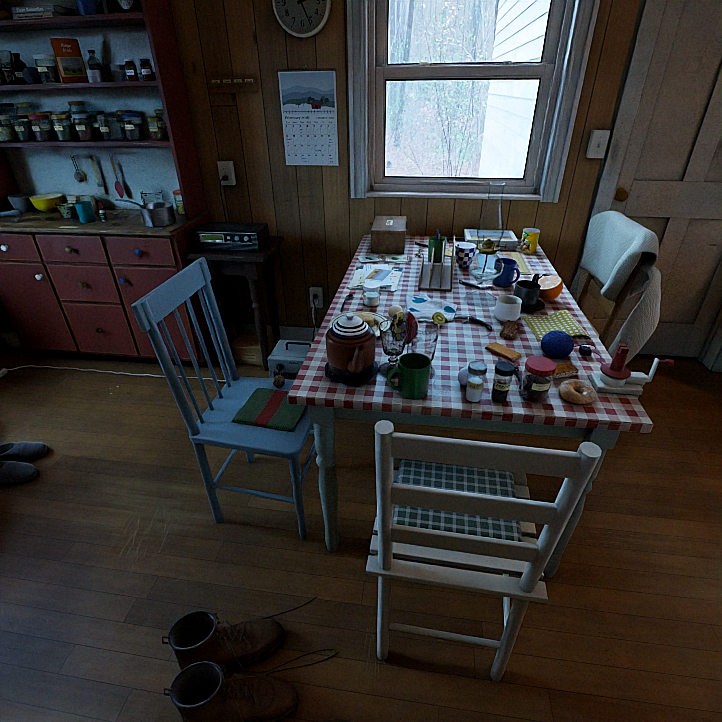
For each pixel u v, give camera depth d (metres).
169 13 2.003
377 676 1.263
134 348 2.589
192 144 2.285
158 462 2.002
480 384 1.090
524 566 1.063
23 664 1.294
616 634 1.350
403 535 0.961
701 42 1.924
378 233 2.073
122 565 1.568
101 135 2.284
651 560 1.559
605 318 2.658
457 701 1.208
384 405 1.129
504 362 1.094
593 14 1.811
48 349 2.705
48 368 2.691
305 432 1.488
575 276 2.256
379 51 2.081
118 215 2.432
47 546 1.635
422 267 1.865
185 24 2.052
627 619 1.387
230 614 1.419
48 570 1.553
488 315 1.544
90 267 2.341
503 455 0.750
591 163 2.114
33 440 2.136
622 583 1.489
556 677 1.254
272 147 2.286
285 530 1.688
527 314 1.548
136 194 2.516
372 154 2.282
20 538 1.665
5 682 1.253
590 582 1.494
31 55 2.206
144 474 1.941
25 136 2.251
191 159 2.286
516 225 2.315
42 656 1.313
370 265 1.926
